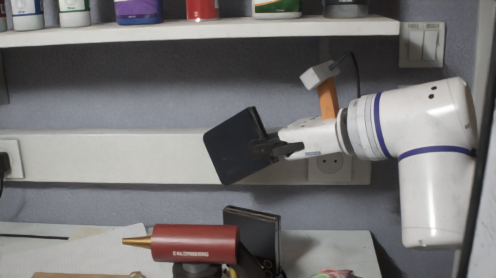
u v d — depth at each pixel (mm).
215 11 802
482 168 204
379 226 1011
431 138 619
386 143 671
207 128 964
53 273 859
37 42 734
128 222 1062
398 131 655
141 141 944
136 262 905
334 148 717
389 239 1017
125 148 952
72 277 847
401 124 651
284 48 921
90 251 945
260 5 761
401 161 650
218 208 1032
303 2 893
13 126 1021
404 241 621
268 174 940
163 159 951
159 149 945
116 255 930
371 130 675
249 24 698
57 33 727
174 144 940
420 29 879
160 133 940
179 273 652
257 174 942
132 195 1042
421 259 1025
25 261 909
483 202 285
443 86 635
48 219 1081
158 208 1045
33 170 986
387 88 925
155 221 1055
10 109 1010
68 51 961
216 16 806
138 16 770
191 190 1025
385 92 693
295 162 928
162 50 944
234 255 632
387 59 909
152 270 878
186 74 953
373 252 916
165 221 1053
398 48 901
